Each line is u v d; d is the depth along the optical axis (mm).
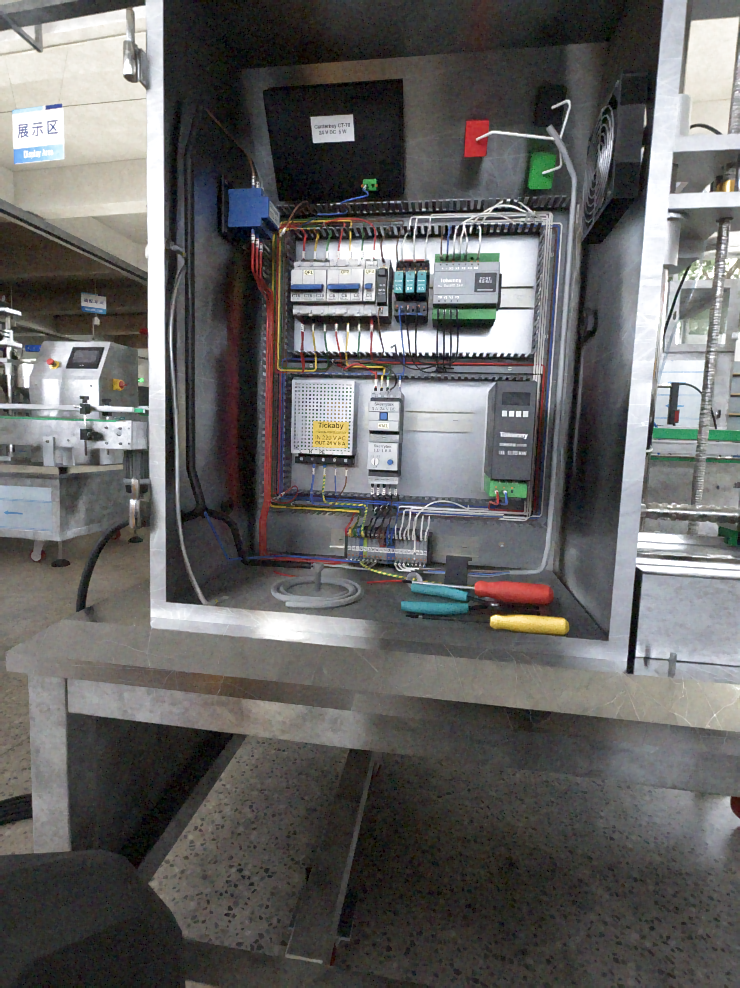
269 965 551
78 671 502
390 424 725
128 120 4737
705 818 1004
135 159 5410
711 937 758
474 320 732
